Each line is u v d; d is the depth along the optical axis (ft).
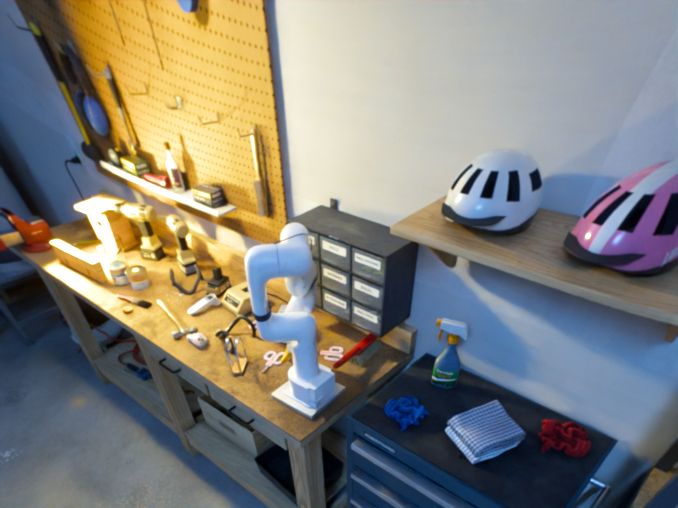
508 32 3.233
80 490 8.050
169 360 6.115
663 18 2.886
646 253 2.658
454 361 4.497
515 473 4.012
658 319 2.645
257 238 6.032
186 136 5.798
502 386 4.855
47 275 7.189
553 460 4.087
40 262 7.215
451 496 4.152
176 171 6.108
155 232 7.710
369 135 4.177
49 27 6.629
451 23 3.404
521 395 4.759
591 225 2.731
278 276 3.739
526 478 3.972
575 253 2.752
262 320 4.053
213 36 4.736
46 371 10.303
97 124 6.707
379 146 4.172
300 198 5.196
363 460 4.858
